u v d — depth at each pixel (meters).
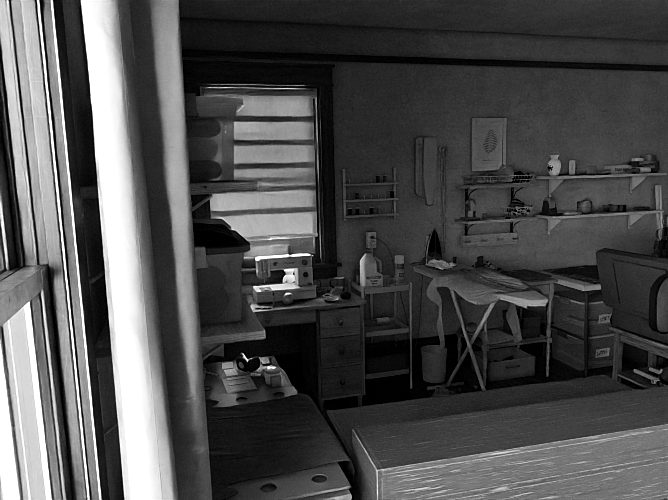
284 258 3.586
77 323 0.993
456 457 1.405
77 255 0.953
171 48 0.892
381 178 4.045
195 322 0.964
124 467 1.092
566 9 3.561
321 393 3.588
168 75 0.896
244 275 3.840
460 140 4.182
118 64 0.799
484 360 3.980
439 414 1.876
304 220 3.937
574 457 1.492
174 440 0.981
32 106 0.912
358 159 3.976
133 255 0.835
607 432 1.514
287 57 3.722
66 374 0.984
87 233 1.218
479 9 3.509
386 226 4.109
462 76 4.115
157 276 0.939
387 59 3.916
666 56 4.608
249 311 1.429
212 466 1.483
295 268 3.621
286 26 3.706
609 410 1.649
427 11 3.522
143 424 0.875
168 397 0.969
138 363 0.859
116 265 0.843
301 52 3.757
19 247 0.935
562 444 1.476
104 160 0.821
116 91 0.800
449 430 1.550
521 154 4.347
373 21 3.725
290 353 4.033
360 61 3.870
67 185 0.957
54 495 0.961
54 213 0.943
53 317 0.975
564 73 4.356
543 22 3.870
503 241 4.355
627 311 3.612
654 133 4.682
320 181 3.924
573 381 2.130
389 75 3.955
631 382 4.013
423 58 3.981
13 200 0.923
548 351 4.125
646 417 1.597
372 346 3.970
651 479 1.567
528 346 4.594
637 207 4.581
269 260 3.545
